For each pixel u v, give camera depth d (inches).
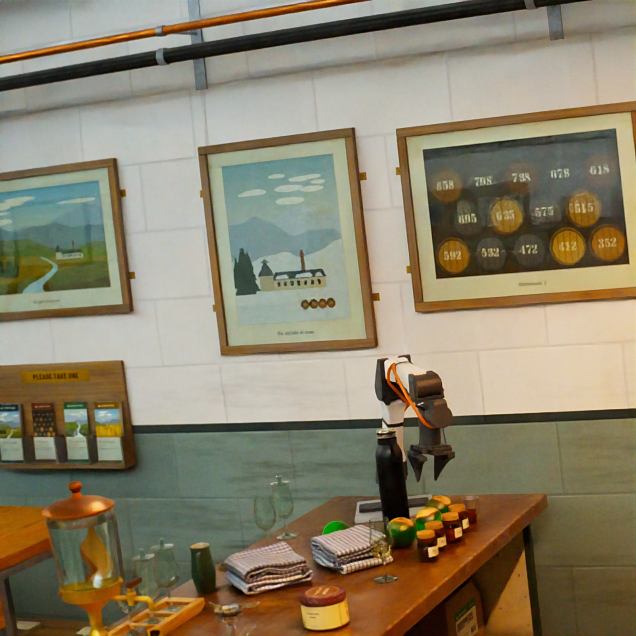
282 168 169.52
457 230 162.53
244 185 171.44
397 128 163.70
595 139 156.29
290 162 169.09
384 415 150.04
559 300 158.57
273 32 159.28
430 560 132.07
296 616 117.98
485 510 149.73
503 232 160.68
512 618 155.37
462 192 161.99
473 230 161.88
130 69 166.70
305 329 170.06
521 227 159.92
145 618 118.49
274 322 171.43
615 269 156.61
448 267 163.24
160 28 164.30
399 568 130.30
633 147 154.91
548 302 159.04
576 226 157.75
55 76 169.66
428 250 163.92
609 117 155.57
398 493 142.17
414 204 164.08
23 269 183.91
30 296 183.84
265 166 170.28
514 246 160.36
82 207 179.86
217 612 108.92
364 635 111.33
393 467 141.98
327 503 160.24
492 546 137.32
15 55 172.01
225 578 131.85
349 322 168.01
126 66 166.10
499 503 152.26
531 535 154.64
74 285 181.20
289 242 169.92
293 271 170.03
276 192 170.02
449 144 162.09
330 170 167.38
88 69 167.85
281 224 170.11
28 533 150.96
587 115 155.95
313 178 168.21
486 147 160.62
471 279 162.40
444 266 163.39
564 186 157.88
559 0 147.68
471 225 161.91
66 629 181.06
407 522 137.41
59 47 169.60
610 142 155.74
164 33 164.50
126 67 166.25
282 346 170.80
